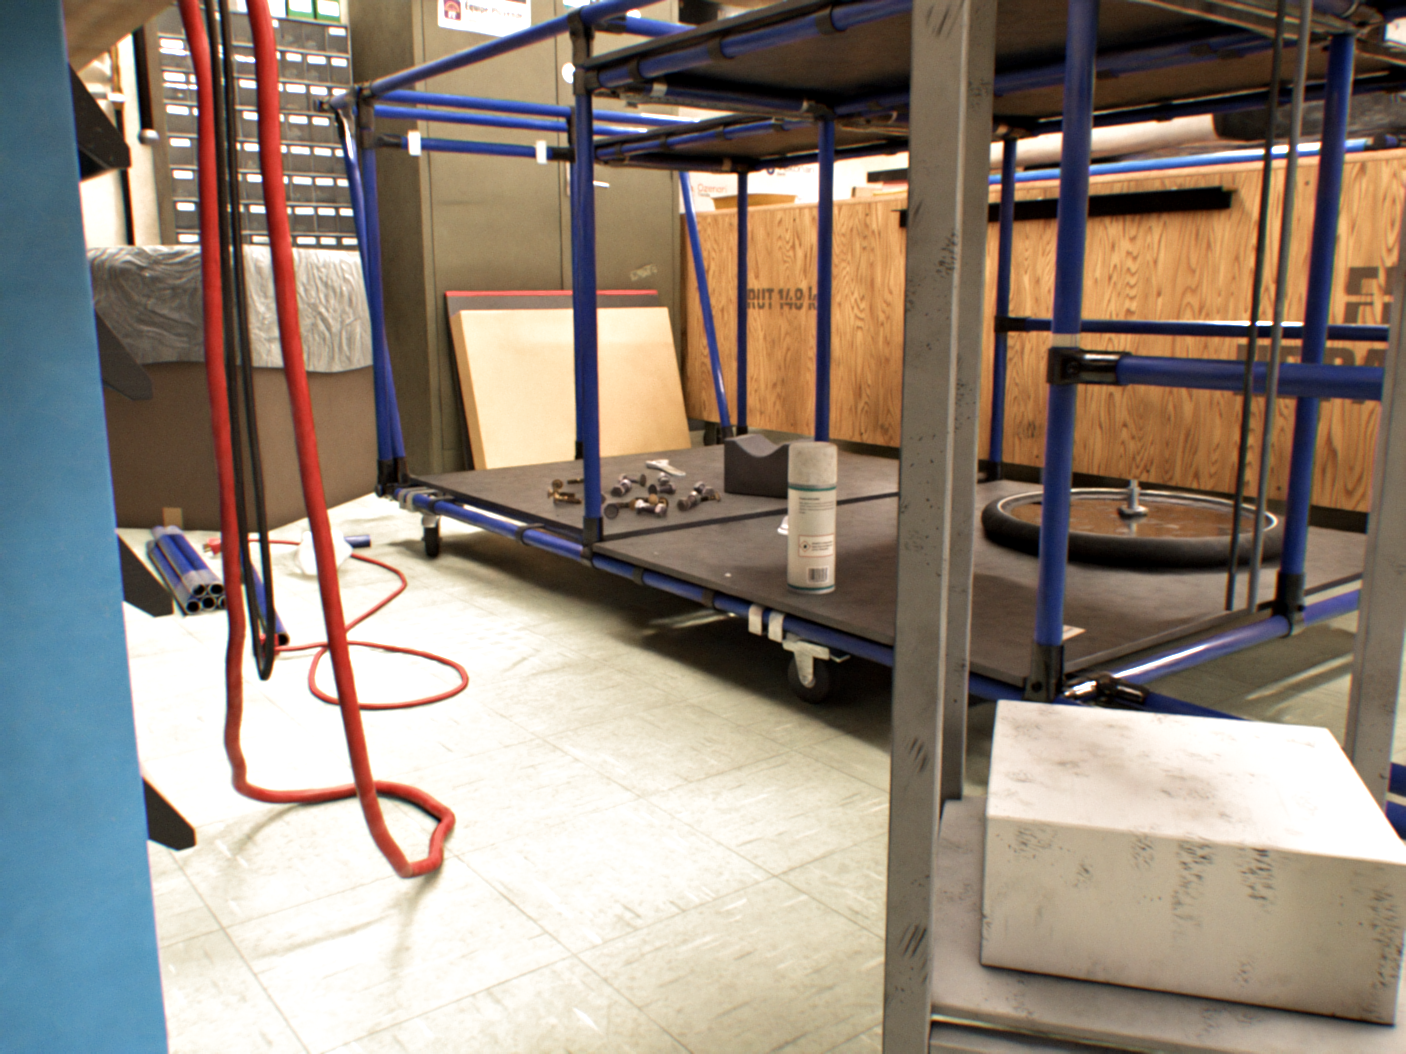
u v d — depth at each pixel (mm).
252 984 979
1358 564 1762
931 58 586
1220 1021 678
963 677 951
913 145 596
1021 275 2928
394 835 1245
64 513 601
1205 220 2535
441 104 2566
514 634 1967
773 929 1059
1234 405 2533
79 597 611
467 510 2316
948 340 610
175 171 3300
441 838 1209
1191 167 2615
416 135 2535
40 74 566
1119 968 709
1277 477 2478
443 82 3361
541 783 1374
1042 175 2918
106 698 627
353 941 1043
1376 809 718
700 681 1727
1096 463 2823
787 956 1016
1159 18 1471
